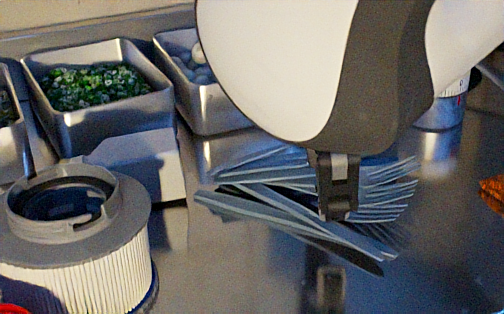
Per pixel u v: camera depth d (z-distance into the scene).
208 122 0.669
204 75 0.716
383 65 0.207
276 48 0.218
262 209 0.566
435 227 0.548
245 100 0.247
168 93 0.644
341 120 0.228
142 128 0.646
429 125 0.679
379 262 0.513
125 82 0.698
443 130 0.680
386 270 0.505
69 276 0.425
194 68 0.752
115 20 0.758
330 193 0.447
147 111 0.641
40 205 0.471
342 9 0.198
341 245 0.530
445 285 0.490
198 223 0.558
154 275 0.498
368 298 0.480
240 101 0.252
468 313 0.466
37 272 0.423
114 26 0.758
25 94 0.752
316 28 0.206
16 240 0.433
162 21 0.778
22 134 0.599
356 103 0.221
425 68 0.221
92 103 0.659
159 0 0.793
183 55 0.770
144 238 0.466
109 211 0.441
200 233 0.547
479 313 0.466
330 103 0.223
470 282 0.492
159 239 0.541
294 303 0.477
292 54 0.216
